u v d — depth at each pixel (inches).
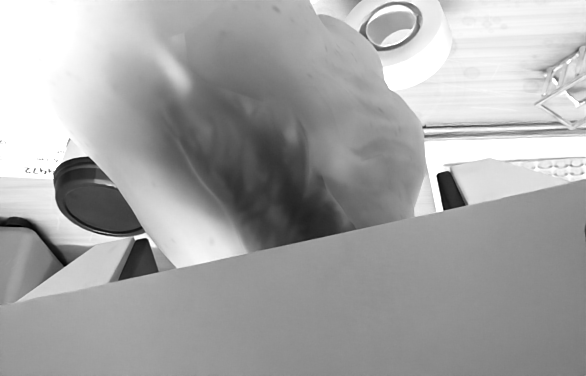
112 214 20.06
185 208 4.43
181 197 4.41
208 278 2.18
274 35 4.50
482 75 21.00
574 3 18.58
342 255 2.12
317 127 4.37
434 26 17.82
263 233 4.15
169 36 4.25
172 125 4.28
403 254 2.05
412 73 17.95
